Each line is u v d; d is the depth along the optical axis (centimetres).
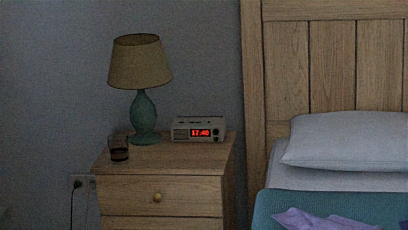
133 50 289.7
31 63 323.5
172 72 315.8
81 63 320.2
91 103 325.8
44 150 336.7
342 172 269.6
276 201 248.6
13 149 338.8
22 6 315.4
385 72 298.0
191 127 302.5
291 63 302.2
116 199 291.1
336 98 304.5
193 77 315.2
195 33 308.7
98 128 329.3
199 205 286.9
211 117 309.2
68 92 325.6
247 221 334.2
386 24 291.6
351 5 290.2
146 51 290.5
